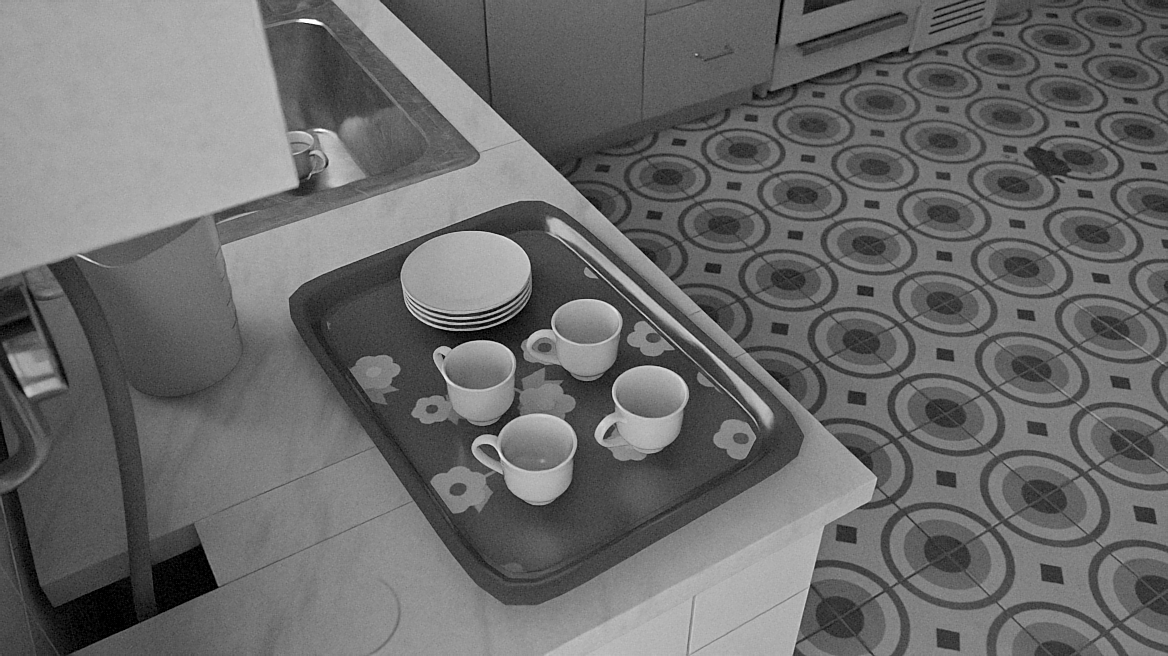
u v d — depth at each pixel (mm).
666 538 803
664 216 2609
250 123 429
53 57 374
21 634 692
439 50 2327
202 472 856
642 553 793
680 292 1023
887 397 2133
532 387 923
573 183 2722
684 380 928
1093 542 1860
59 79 380
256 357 959
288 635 743
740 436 877
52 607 846
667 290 1025
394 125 1327
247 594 768
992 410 2103
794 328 2293
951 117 2954
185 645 737
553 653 734
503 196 1148
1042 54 3230
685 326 956
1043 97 3033
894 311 2332
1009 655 1695
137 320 841
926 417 2090
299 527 814
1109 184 2698
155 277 821
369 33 1446
